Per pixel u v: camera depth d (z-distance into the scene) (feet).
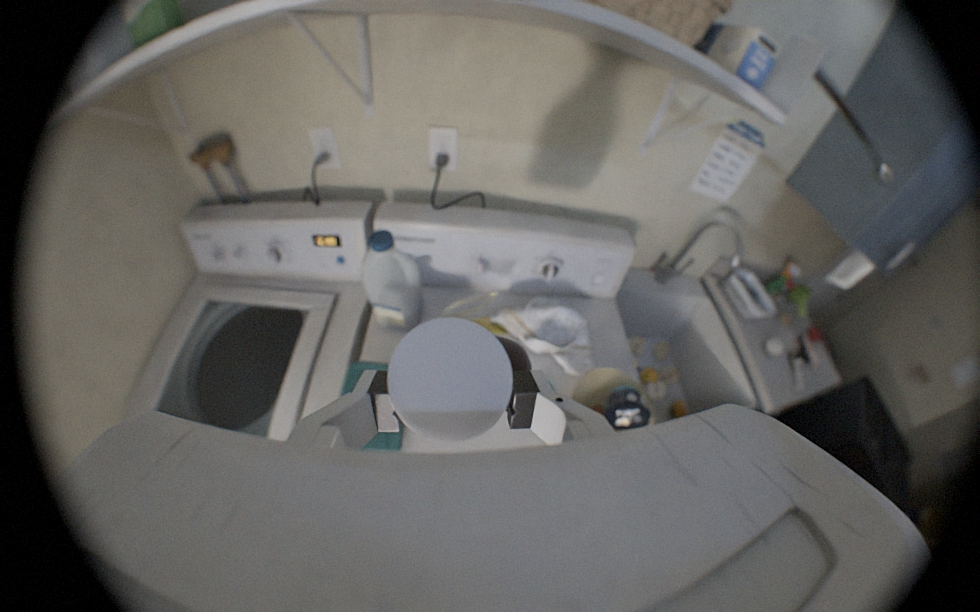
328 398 1.492
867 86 0.742
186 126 1.129
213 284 1.750
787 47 0.588
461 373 0.253
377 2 0.621
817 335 2.812
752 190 2.082
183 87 0.887
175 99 0.913
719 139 1.700
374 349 1.773
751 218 2.392
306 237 1.775
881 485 1.290
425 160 1.934
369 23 1.046
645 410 1.495
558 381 1.878
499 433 1.588
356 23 1.027
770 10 0.755
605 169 2.052
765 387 2.130
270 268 1.889
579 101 1.587
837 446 2.117
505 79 1.461
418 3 0.696
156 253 1.276
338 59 1.189
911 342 2.796
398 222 1.827
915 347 2.650
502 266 2.142
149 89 0.726
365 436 0.244
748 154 1.761
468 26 1.157
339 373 1.611
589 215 2.468
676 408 2.917
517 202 2.332
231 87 1.077
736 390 2.433
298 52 1.069
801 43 0.512
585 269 2.228
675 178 2.079
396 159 1.895
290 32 0.943
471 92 1.525
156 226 1.234
